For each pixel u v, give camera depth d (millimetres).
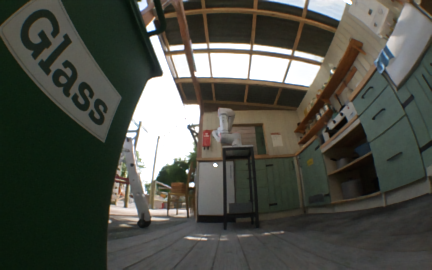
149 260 360
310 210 1571
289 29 1639
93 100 107
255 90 2936
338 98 1548
